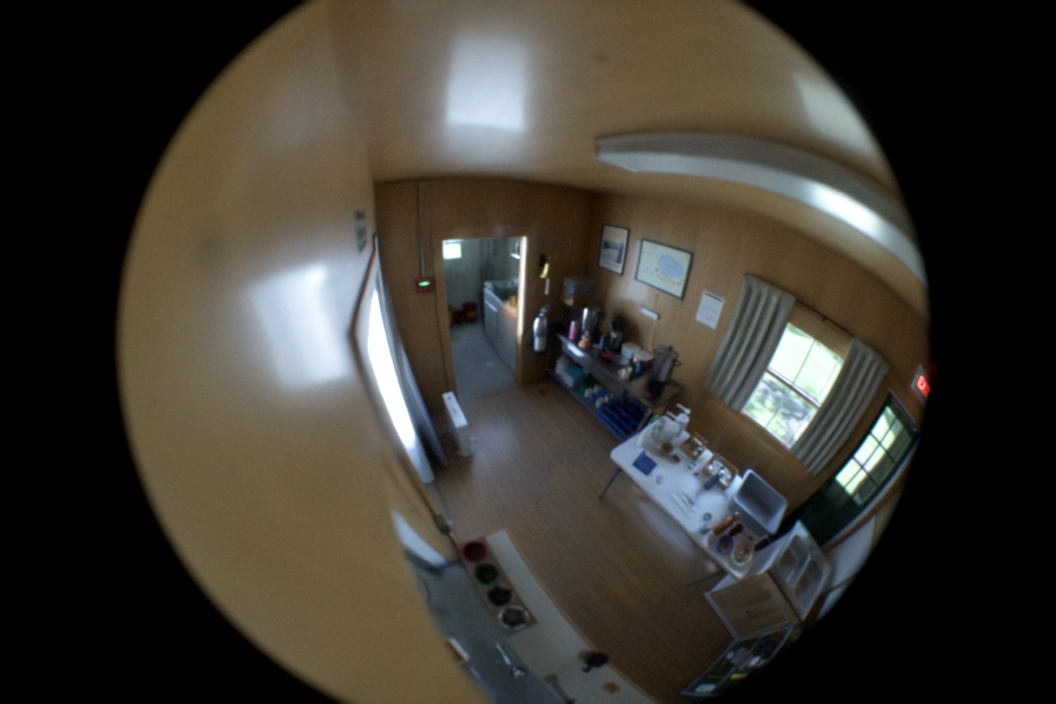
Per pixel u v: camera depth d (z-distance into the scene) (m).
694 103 0.239
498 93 0.354
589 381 3.133
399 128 0.497
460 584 0.779
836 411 0.738
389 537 0.220
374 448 0.349
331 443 0.182
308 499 0.101
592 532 1.756
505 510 1.958
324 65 0.089
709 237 1.643
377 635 0.060
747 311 1.441
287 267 0.147
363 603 0.080
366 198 0.883
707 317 1.857
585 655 0.398
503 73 0.268
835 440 0.699
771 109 0.121
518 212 2.350
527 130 0.619
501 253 5.126
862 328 0.543
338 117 0.233
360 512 0.178
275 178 0.100
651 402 2.002
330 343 0.261
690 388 2.135
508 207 2.275
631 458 1.680
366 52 0.123
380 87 0.243
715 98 0.189
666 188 1.290
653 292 2.337
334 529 0.113
